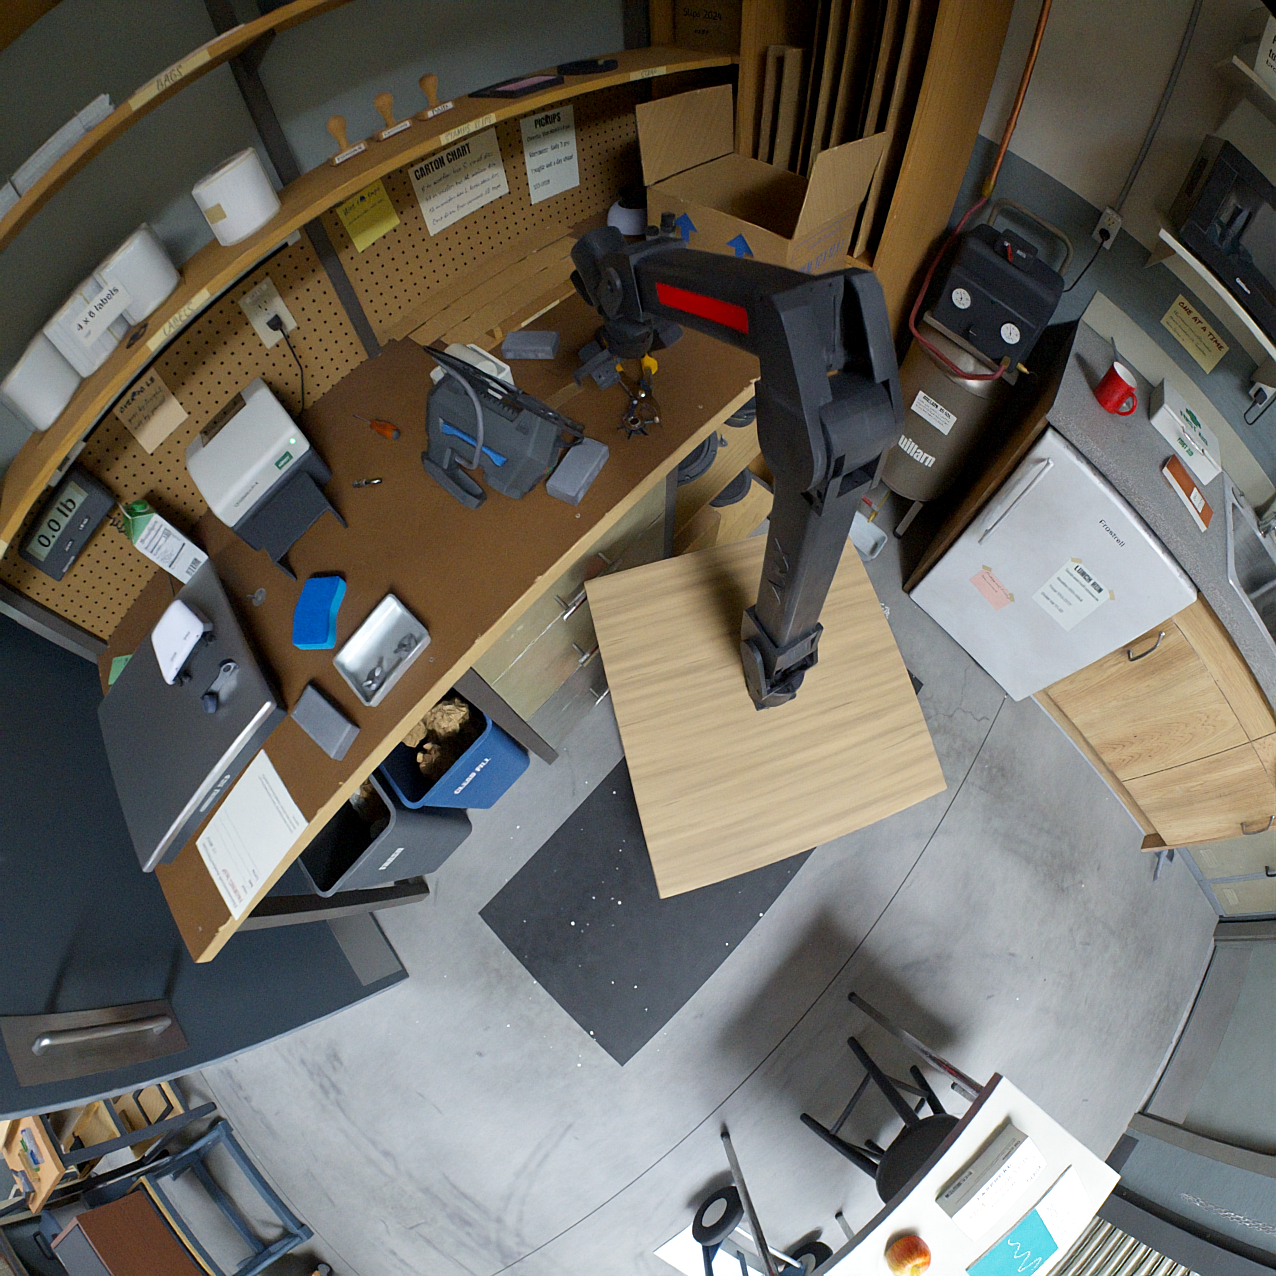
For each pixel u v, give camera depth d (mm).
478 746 1005
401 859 1072
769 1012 1191
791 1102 1083
